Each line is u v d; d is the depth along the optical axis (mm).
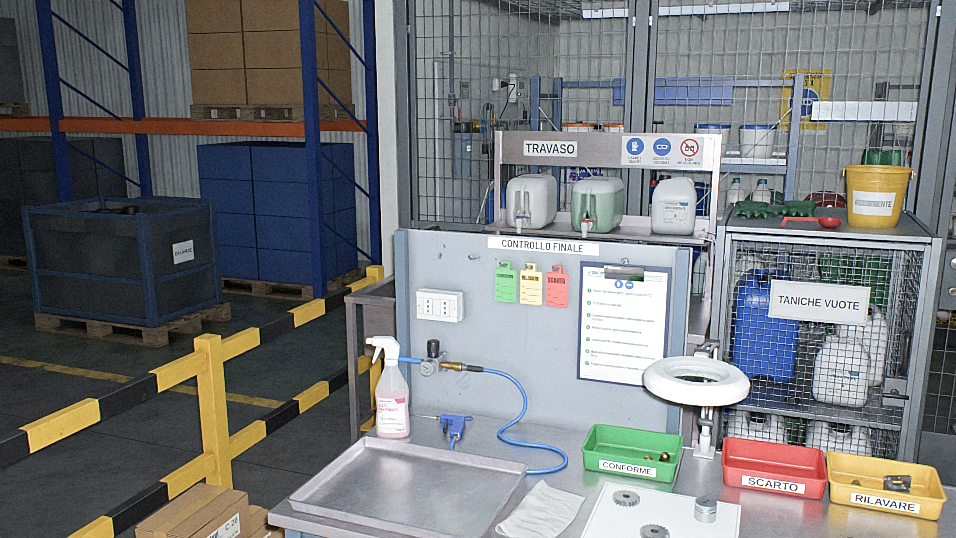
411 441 2006
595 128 6108
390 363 1986
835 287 2676
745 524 1616
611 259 1939
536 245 2003
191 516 2434
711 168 3385
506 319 2078
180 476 2718
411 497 1721
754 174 6212
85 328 5981
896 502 1644
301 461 3796
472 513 1655
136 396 2496
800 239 2687
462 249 2081
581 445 1982
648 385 1464
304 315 3373
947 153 3144
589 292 1963
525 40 5842
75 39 8431
